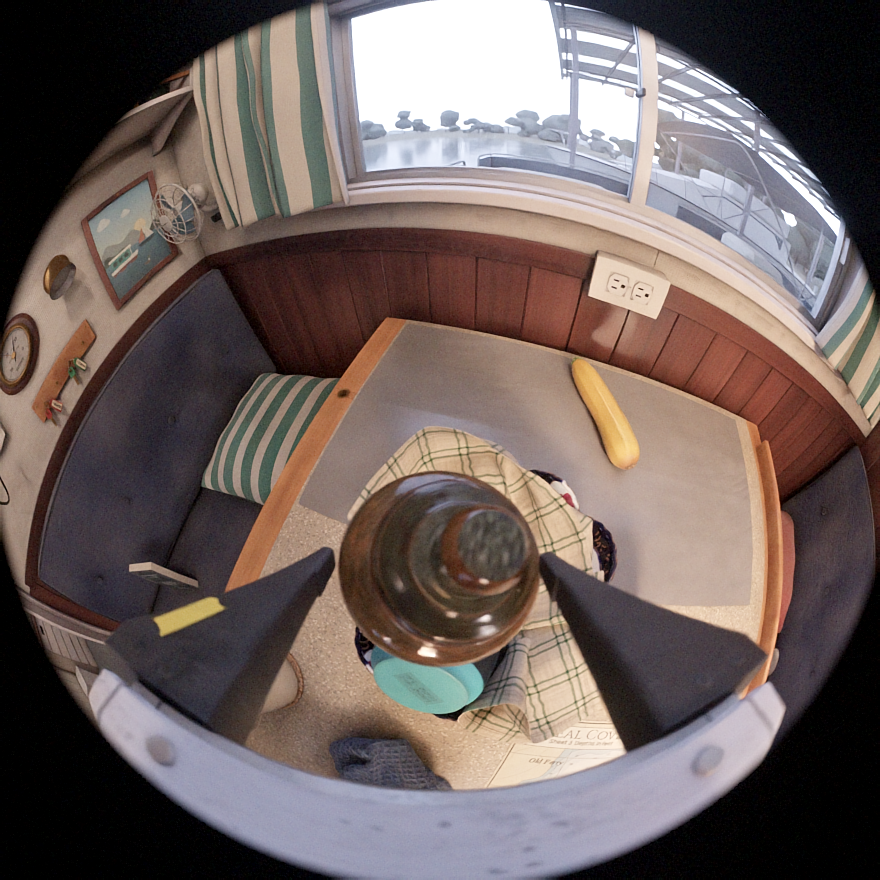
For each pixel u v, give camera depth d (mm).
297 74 124
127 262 311
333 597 304
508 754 191
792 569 321
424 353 505
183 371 536
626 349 467
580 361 438
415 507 102
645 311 366
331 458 402
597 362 488
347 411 446
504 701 149
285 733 196
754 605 227
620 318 426
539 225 355
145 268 374
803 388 278
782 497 516
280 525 351
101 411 329
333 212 417
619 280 346
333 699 234
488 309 513
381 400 452
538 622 233
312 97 171
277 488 380
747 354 335
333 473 390
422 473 126
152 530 481
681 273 310
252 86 109
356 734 209
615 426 364
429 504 103
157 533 496
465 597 88
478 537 78
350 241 459
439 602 85
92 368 317
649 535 321
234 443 588
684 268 301
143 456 457
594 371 419
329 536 344
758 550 274
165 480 526
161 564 503
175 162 265
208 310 564
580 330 478
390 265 493
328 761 180
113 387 354
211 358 612
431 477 124
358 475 388
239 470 568
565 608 79
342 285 559
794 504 443
